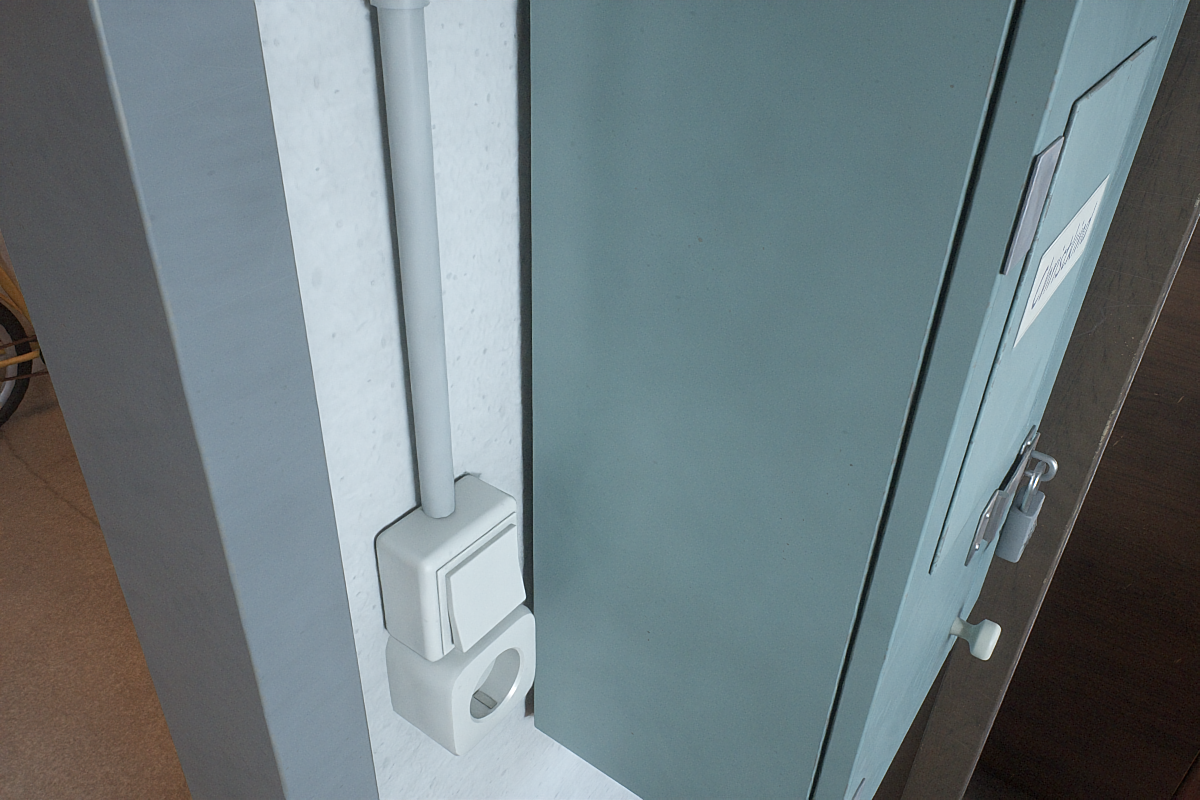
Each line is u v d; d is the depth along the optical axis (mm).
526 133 407
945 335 317
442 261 390
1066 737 1611
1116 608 1453
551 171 393
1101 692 1532
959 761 850
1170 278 581
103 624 1999
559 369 442
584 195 388
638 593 477
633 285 392
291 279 315
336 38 309
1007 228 290
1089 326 620
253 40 273
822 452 369
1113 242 589
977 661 791
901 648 420
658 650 487
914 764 887
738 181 340
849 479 367
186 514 341
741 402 383
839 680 419
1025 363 415
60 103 265
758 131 327
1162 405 1284
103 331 316
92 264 298
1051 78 265
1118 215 581
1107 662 1502
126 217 270
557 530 497
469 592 421
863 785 476
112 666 1902
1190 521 1328
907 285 318
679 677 486
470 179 387
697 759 507
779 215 336
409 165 333
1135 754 1542
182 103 262
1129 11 327
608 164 373
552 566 513
